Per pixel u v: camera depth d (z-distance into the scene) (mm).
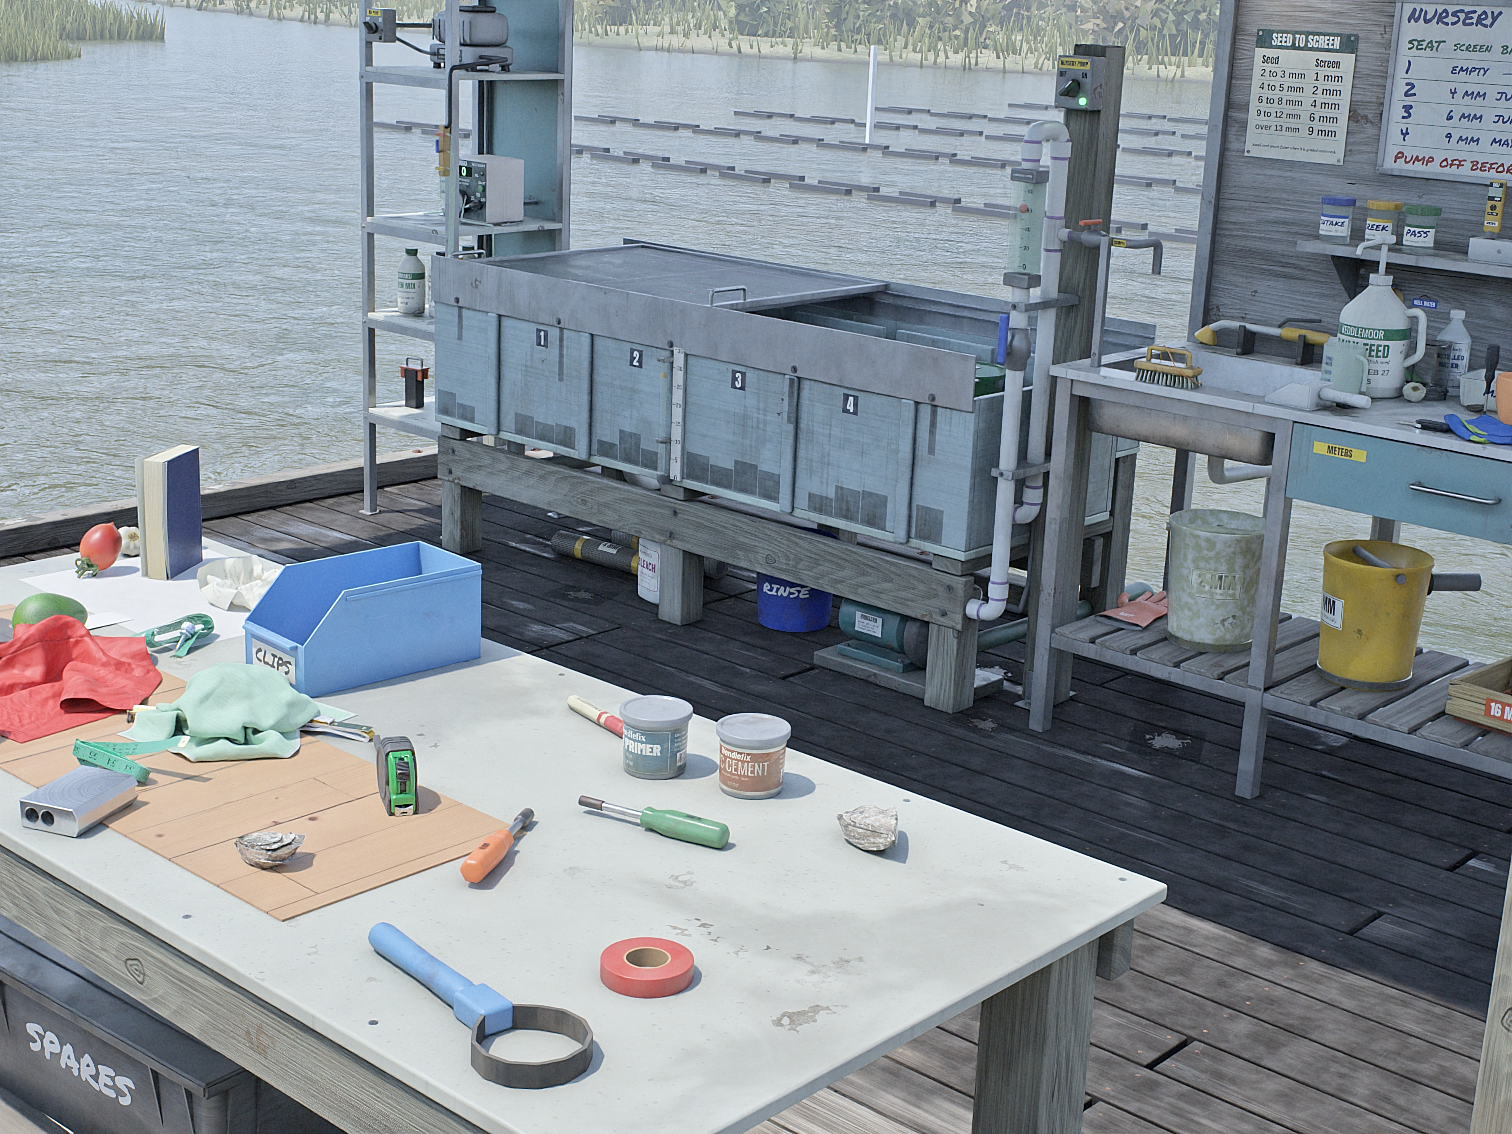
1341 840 4496
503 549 6434
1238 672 4717
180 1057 2459
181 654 2725
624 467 5774
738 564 5557
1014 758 4888
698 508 5622
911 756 4872
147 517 3022
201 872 2083
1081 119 4875
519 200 6486
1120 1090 3439
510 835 2161
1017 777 4772
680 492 5657
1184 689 5429
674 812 2221
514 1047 1780
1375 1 4787
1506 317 4711
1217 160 5106
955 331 5861
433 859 2137
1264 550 4564
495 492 6183
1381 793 4774
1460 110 4690
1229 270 5159
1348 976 3874
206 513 6611
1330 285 4986
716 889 2102
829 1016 1856
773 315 6135
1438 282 4804
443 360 6222
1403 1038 3652
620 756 2444
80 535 6292
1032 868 2185
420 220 6491
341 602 2591
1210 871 4309
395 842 2174
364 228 6523
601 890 2089
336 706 2566
